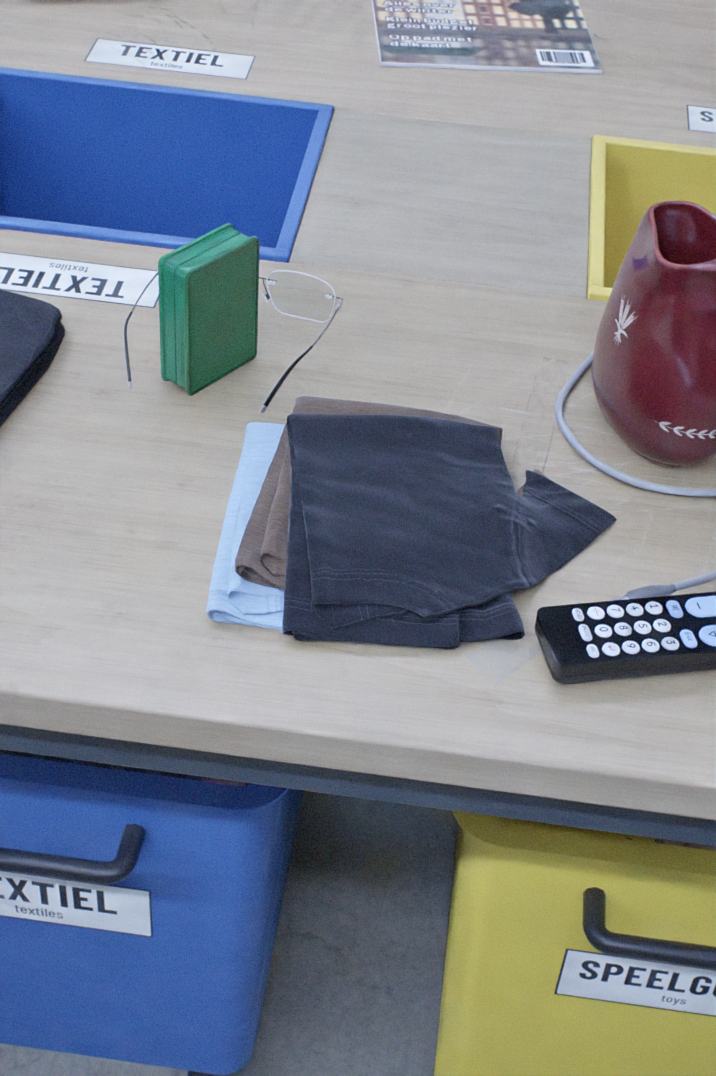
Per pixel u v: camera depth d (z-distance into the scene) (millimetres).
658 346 987
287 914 1814
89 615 919
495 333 1160
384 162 1340
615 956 1316
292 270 1206
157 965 1419
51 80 1410
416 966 1773
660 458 1036
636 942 1215
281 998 1733
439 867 1876
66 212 1499
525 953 1331
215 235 1053
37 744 947
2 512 981
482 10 1574
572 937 1306
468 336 1155
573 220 1288
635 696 899
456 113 1415
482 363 1131
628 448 1068
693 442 1011
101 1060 1665
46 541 964
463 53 1498
